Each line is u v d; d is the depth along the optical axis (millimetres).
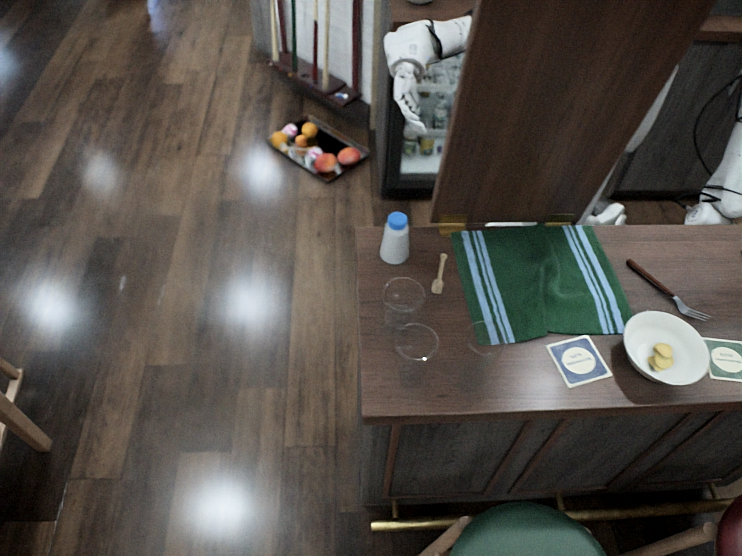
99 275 2314
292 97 3144
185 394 1991
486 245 1200
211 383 2022
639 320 1043
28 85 3168
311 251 2430
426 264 1167
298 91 3182
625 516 1603
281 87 3203
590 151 1036
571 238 1220
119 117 2991
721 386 1005
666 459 1460
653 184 2571
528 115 947
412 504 1777
